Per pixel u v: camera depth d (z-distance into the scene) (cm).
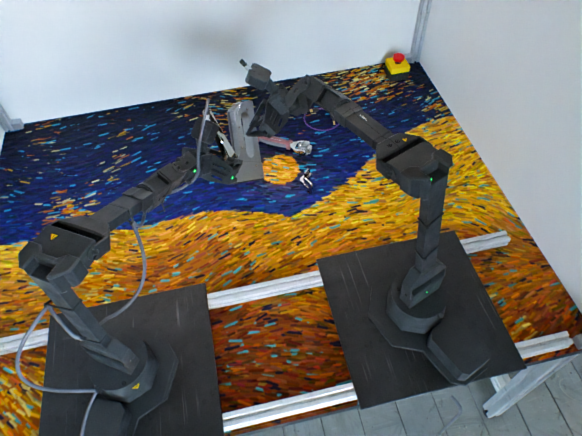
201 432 95.9
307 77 97.8
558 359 115.9
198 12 142.9
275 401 99.7
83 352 107.0
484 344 104.9
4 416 102.7
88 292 120.3
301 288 117.9
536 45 109.3
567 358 116.7
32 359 110.2
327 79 168.9
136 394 98.5
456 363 97.2
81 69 149.2
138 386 96.6
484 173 139.7
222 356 109.1
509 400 144.8
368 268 117.6
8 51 139.6
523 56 114.6
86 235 75.2
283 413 98.3
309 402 99.3
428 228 83.3
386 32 163.4
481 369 100.7
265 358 108.4
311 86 97.3
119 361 91.0
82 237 72.1
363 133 87.9
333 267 118.1
